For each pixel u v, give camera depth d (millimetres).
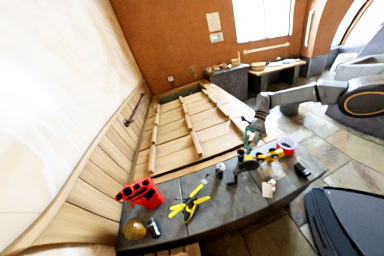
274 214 680
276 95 426
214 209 418
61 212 252
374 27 1798
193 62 1807
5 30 271
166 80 1871
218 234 606
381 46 842
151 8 1267
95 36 702
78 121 437
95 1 784
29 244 190
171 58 1701
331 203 453
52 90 340
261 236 604
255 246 570
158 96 1853
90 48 625
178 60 1740
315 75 2179
